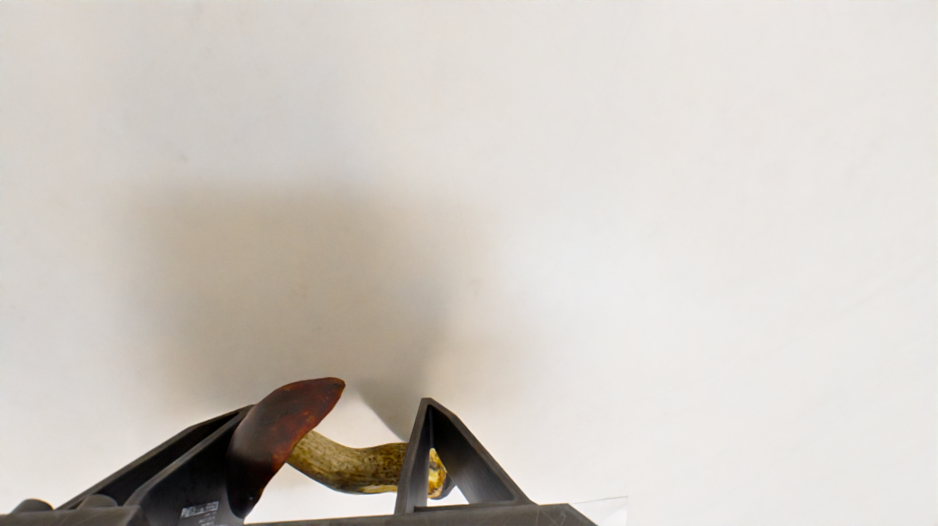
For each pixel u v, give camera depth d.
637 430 0.131
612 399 0.126
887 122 0.101
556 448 0.131
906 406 0.139
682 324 0.118
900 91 0.099
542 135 0.095
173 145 0.089
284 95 0.087
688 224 0.107
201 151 0.090
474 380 0.118
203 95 0.086
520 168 0.097
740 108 0.097
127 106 0.085
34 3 0.078
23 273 0.096
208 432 0.099
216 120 0.088
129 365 0.107
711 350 0.122
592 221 0.104
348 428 0.120
